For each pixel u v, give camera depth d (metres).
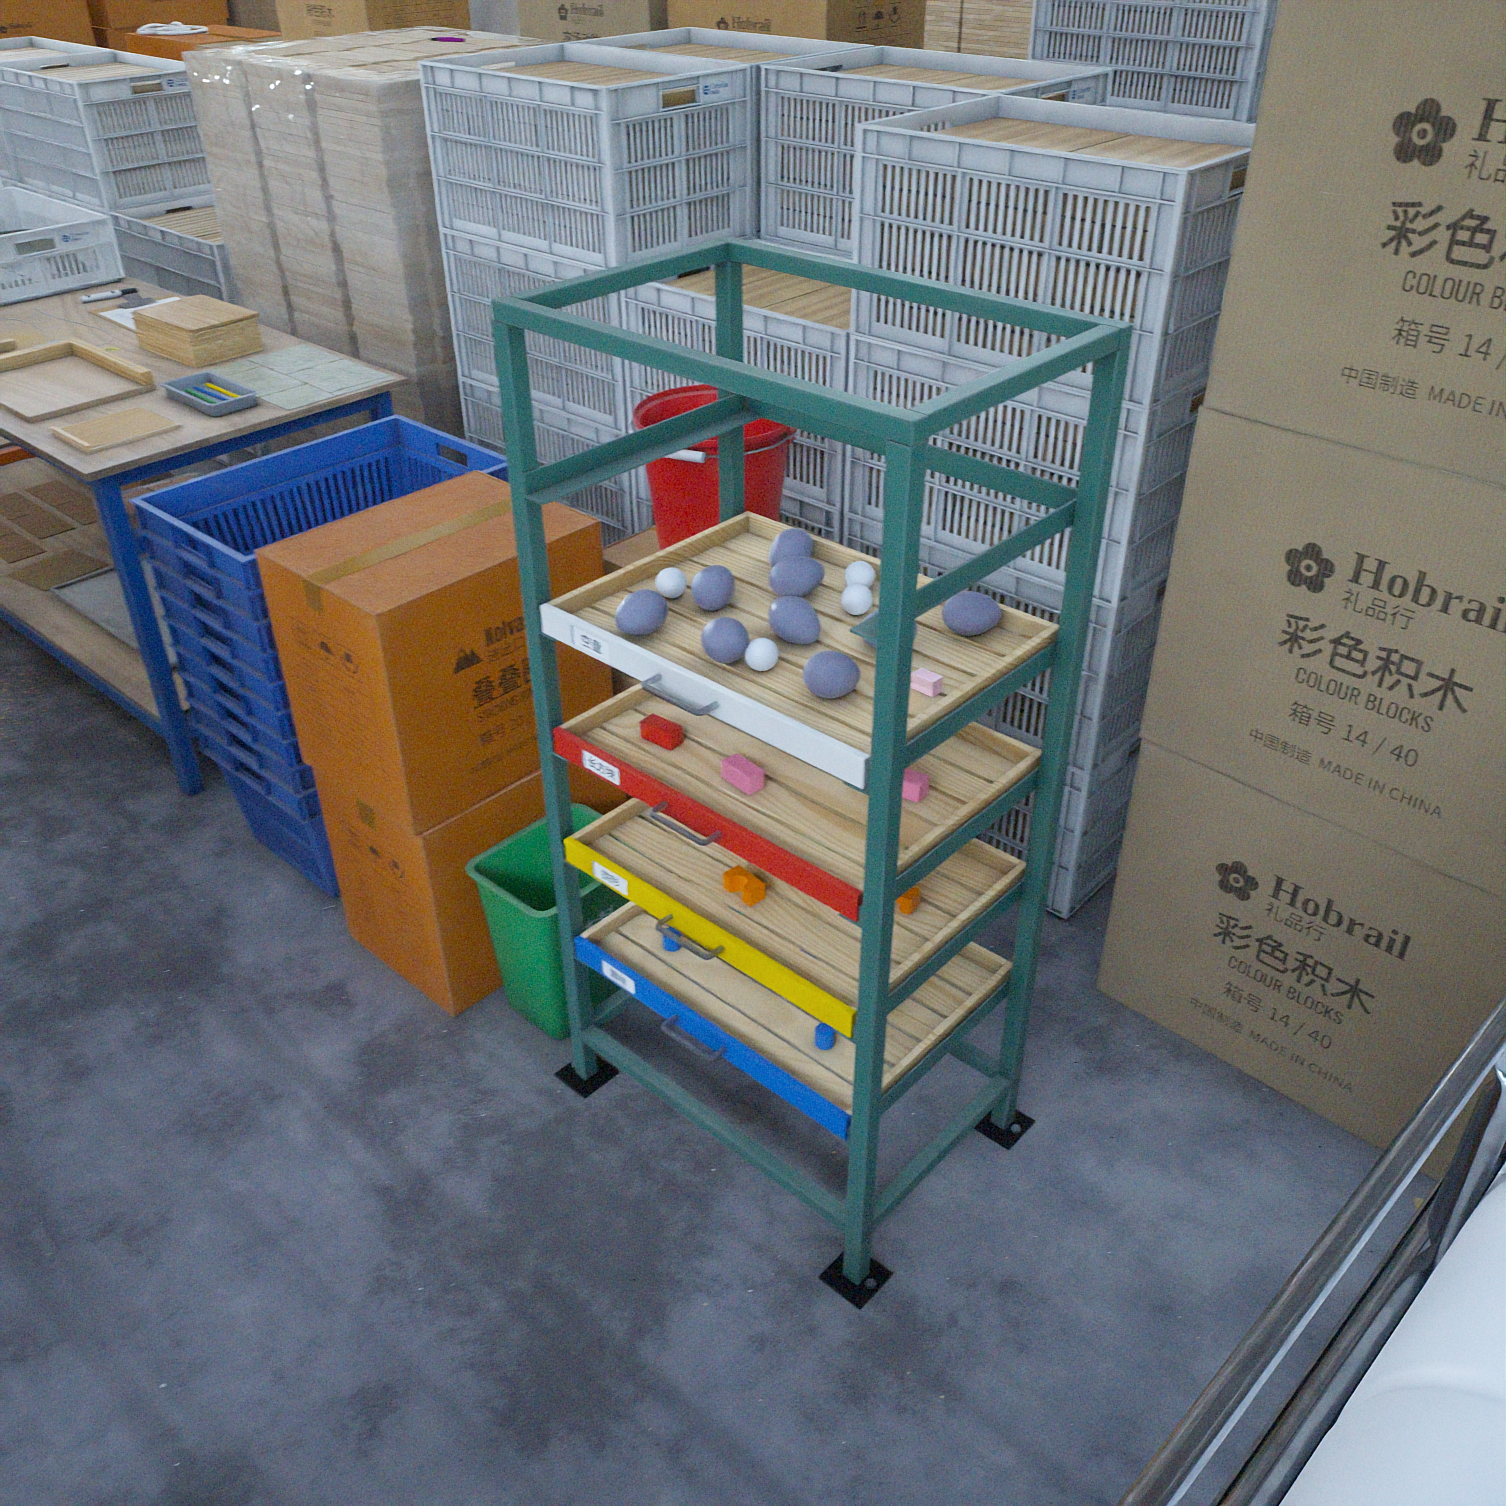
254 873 2.857
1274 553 1.936
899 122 2.322
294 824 2.729
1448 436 1.702
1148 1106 2.318
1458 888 1.948
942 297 1.667
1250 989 2.292
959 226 2.220
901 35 3.833
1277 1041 2.296
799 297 2.774
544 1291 2.028
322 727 2.331
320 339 3.758
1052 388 2.220
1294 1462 0.845
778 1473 1.800
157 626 2.869
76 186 4.616
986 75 2.952
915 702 1.676
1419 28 1.546
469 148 2.968
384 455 2.869
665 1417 1.865
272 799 2.665
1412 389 1.710
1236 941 2.272
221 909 2.761
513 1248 2.091
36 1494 1.783
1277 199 1.733
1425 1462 0.675
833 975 1.848
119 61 4.972
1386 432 1.754
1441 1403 0.707
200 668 2.657
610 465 1.838
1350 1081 2.222
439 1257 2.078
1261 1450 0.852
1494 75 1.513
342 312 3.618
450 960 2.433
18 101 4.650
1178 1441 0.625
